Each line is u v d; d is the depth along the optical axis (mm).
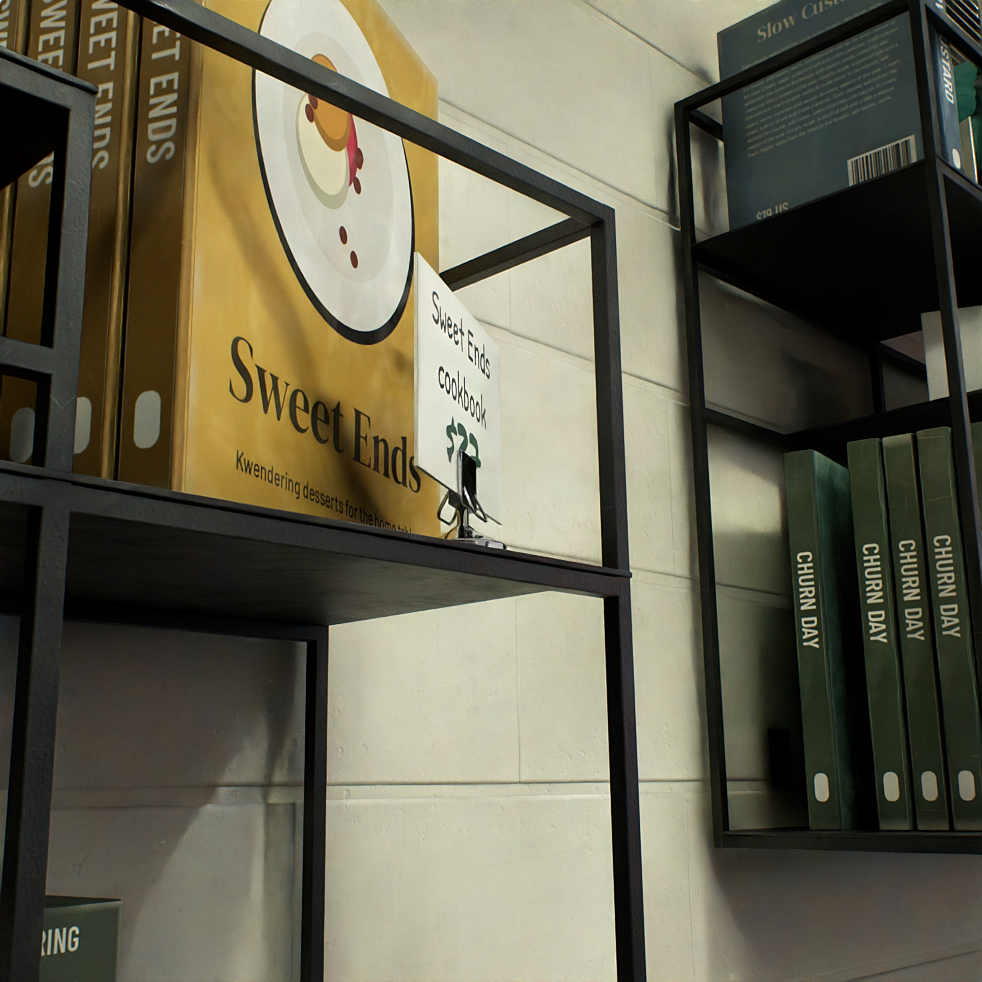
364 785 628
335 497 456
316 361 452
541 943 696
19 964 291
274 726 594
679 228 929
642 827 776
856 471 821
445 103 763
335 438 460
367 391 490
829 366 1058
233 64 415
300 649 613
